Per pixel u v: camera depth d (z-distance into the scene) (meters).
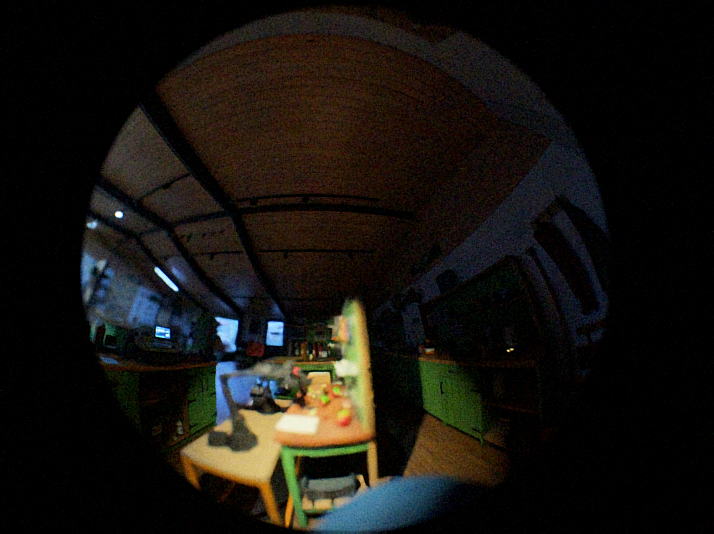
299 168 1.368
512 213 0.654
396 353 1.954
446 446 0.394
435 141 0.931
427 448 0.456
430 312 1.926
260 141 0.896
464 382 0.674
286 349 4.379
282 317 5.171
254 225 2.187
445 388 0.846
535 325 0.424
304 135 0.953
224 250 2.440
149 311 2.033
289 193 1.777
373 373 3.199
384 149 1.151
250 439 0.269
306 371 2.293
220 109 0.410
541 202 0.352
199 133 0.502
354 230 2.598
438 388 0.932
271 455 0.224
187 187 1.020
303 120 0.791
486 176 0.825
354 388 0.639
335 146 1.124
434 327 1.786
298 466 0.341
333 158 1.281
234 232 2.188
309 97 0.581
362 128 0.918
